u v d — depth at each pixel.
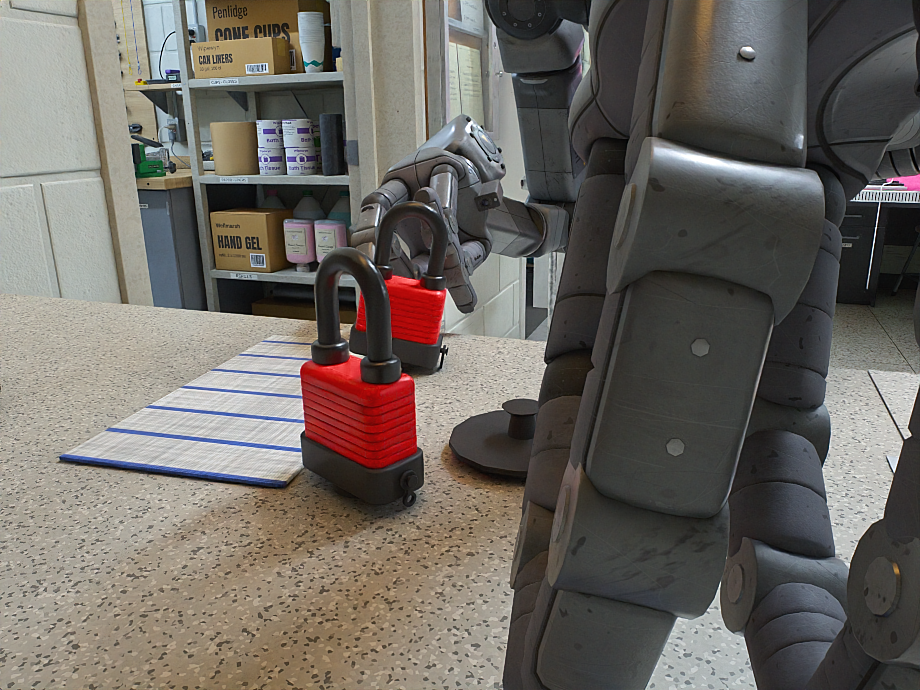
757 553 0.137
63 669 0.220
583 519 0.087
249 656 0.226
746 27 0.092
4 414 0.423
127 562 0.276
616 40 0.149
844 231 4.124
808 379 0.161
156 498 0.324
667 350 0.084
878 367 3.178
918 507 0.090
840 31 0.131
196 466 0.348
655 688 0.210
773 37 0.092
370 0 1.919
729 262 0.082
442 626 0.238
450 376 0.477
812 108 0.158
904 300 4.356
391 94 1.975
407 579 0.264
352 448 0.306
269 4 2.606
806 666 0.116
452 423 0.402
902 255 4.599
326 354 0.317
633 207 0.088
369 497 0.302
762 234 0.081
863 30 0.132
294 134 2.618
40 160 0.917
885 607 0.092
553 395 0.168
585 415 0.092
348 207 2.931
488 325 2.811
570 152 1.024
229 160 2.727
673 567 0.086
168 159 3.050
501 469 0.330
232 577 0.266
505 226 0.902
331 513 0.310
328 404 0.312
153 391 0.457
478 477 0.340
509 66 0.957
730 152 0.086
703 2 0.095
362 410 0.294
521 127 1.028
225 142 2.708
